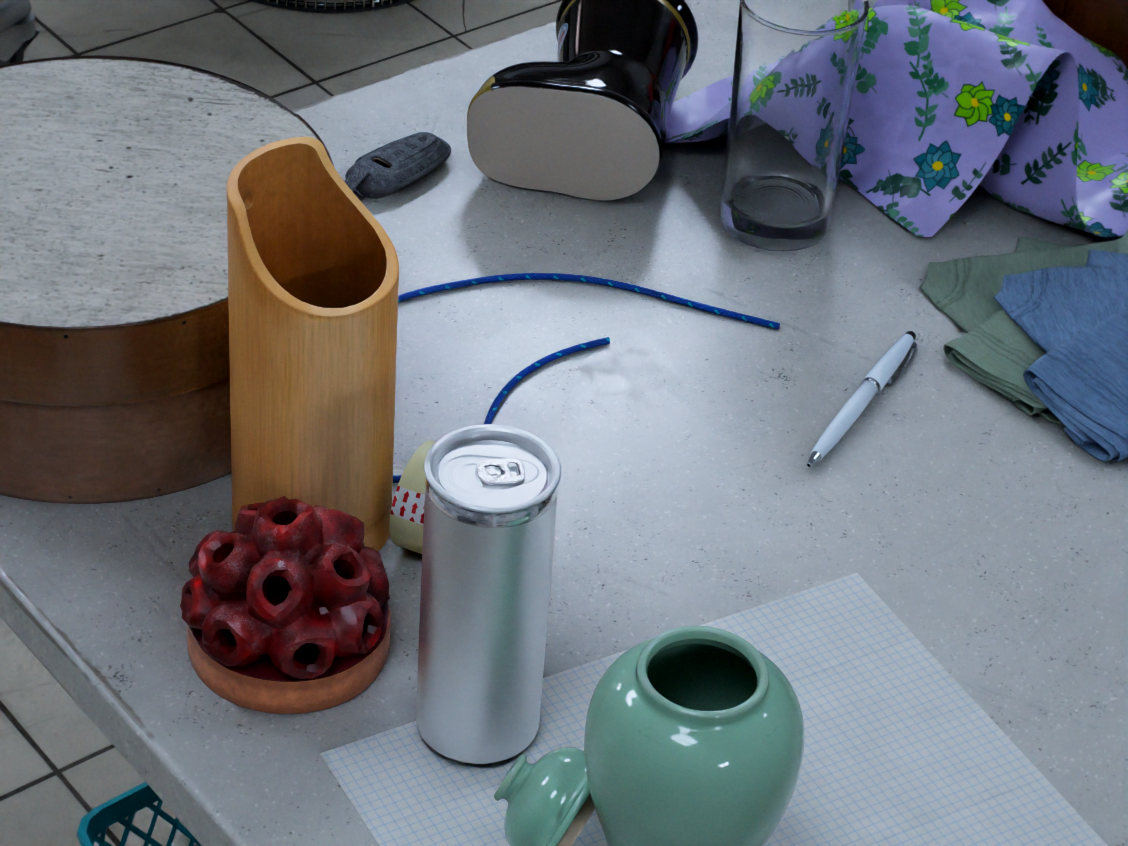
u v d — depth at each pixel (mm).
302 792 1214
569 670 1287
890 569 1360
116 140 1418
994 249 1593
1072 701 1293
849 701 1283
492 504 1143
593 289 1536
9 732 2342
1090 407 1451
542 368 1474
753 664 1096
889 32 1617
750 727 1075
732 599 1335
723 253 1572
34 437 1334
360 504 1313
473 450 1170
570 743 1249
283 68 3238
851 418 1442
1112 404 1453
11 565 1322
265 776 1221
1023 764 1257
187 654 1280
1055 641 1325
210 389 1344
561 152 1588
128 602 1306
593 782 1102
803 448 1433
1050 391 1459
